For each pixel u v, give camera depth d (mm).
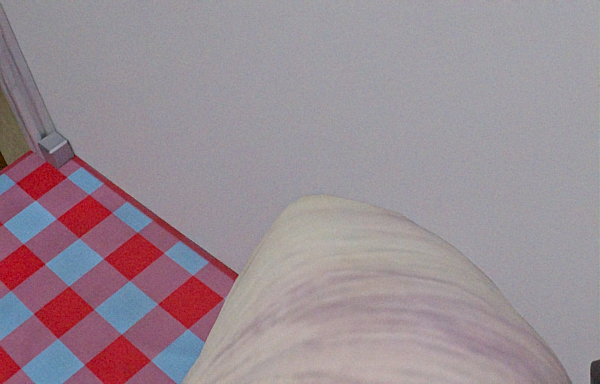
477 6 248
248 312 75
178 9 384
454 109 286
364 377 63
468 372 63
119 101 510
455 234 332
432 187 324
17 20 561
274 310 72
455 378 63
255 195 448
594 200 261
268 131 393
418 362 63
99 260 568
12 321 541
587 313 299
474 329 67
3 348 526
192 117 446
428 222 341
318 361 66
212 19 368
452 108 286
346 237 77
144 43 434
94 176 628
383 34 289
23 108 617
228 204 482
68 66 540
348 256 74
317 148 370
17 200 623
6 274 571
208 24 373
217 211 501
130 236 580
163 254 564
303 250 76
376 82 309
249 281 78
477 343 65
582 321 304
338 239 77
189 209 534
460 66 270
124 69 474
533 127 262
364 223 80
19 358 519
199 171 484
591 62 228
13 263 578
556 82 243
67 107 593
